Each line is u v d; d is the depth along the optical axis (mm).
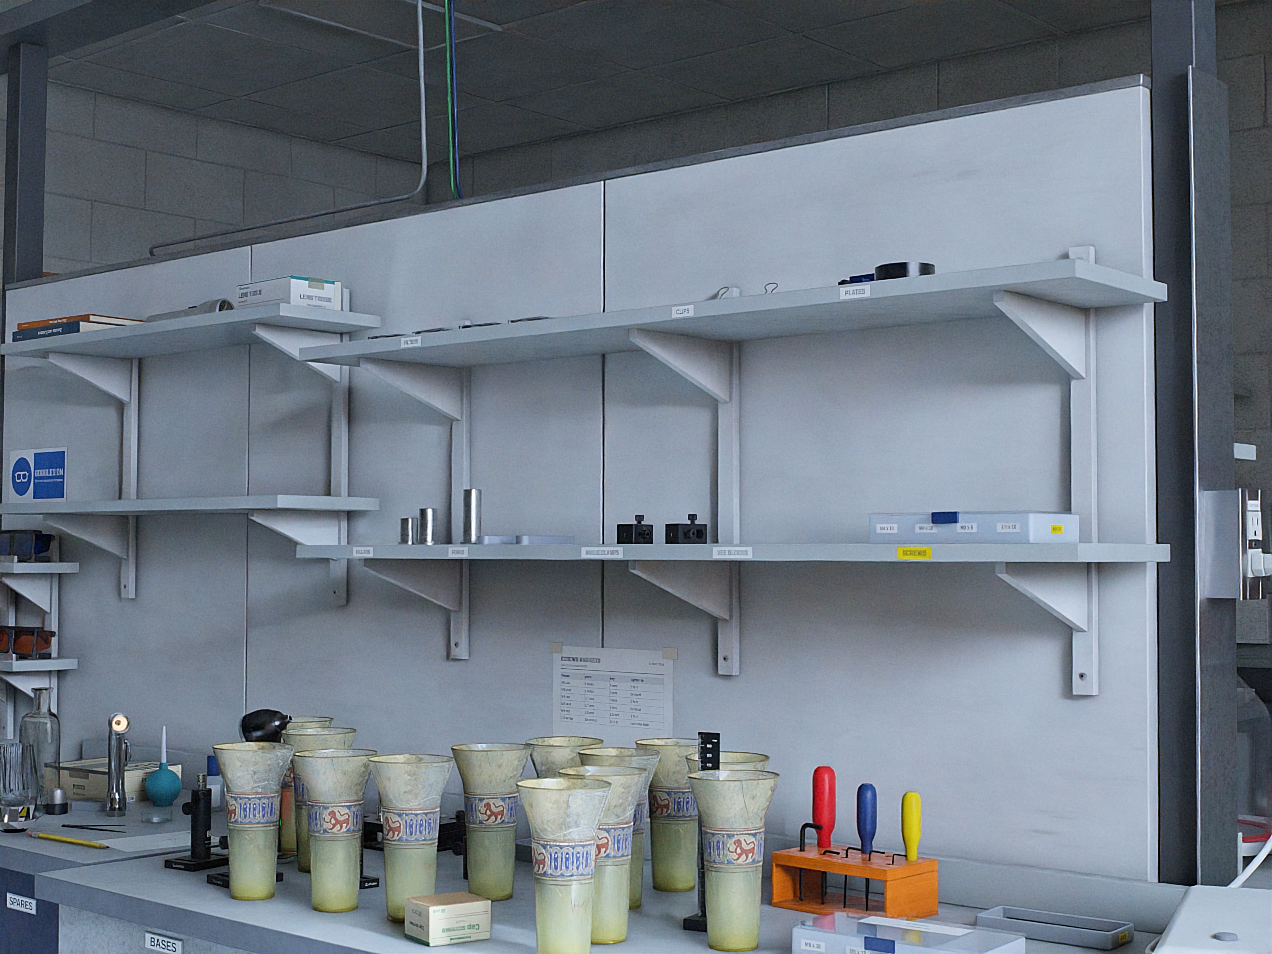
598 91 5785
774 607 2160
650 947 1745
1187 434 1845
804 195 2152
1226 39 4802
